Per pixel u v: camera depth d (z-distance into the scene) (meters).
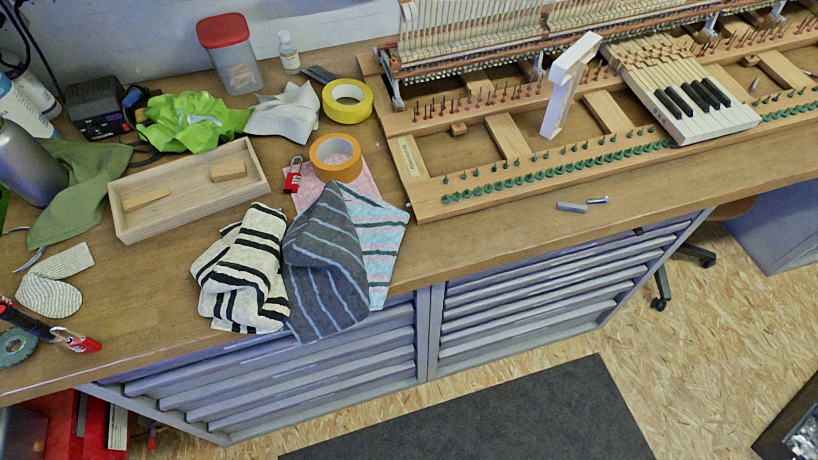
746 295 1.834
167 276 0.886
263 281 0.796
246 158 1.042
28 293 0.846
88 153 1.055
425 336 1.237
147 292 0.868
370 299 0.846
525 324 1.506
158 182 1.006
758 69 1.196
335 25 1.227
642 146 1.020
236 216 0.960
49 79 1.128
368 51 1.253
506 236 0.929
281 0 1.133
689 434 1.562
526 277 1.132
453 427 1.571
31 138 0.891
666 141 1.018
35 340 0.808
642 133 1.037
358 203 0.927
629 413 1.593
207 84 1.184
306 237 0.820
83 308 0.852
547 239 0.924
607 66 1.158
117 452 1.180
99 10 1.038
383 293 0.854
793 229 1.714
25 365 0.796
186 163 1.010
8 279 0.885
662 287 1.751
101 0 1.023
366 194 0.957
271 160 1.043
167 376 0.984
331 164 1.030
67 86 1.057
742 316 1.787
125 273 0.890
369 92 1.108
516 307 1.277
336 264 0.806
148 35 1.110
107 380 0.891
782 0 1.210
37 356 0.804
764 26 1.265
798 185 1.655
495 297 1.185
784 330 1.756
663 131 1.049
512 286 1.127
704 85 1.070
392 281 0.876
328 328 0.853
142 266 0.898
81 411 1.126
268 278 0.811
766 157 1.036
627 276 1.333
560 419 1.583
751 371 1.674
